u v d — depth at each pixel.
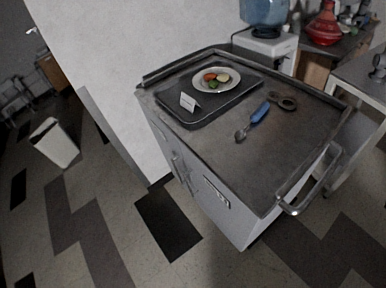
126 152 1.139
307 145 0.508
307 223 1.161
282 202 0.492
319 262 0.969
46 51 2.698
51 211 1.546
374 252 0.887
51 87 3.481
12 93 2.951
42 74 3.207
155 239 1.279
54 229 1.411
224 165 0.514
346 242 0.999
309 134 0.533
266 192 0.440
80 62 0.692
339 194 1.237
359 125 1.337
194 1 0.835
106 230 1.368
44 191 1.727
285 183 0.416
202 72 0.834
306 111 0.599
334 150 1.235
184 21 0.876
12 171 2.045
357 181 1.263
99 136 2.171
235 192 0.459
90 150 2.032
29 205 1.623
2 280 1.031
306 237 1.100
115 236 1.327
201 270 1.093
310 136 0.527
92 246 1.284
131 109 0.994
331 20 0.910
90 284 1.080
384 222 0.990
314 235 1.094
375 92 0.649
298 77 1.264
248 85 0.744
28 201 1.661
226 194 0.542
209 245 1.198
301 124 0.565
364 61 0.833
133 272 1.130
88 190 1.660
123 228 1.366
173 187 1.556
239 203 0.488
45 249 1.282
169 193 1.523
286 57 1.060
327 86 0.856
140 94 0.839
